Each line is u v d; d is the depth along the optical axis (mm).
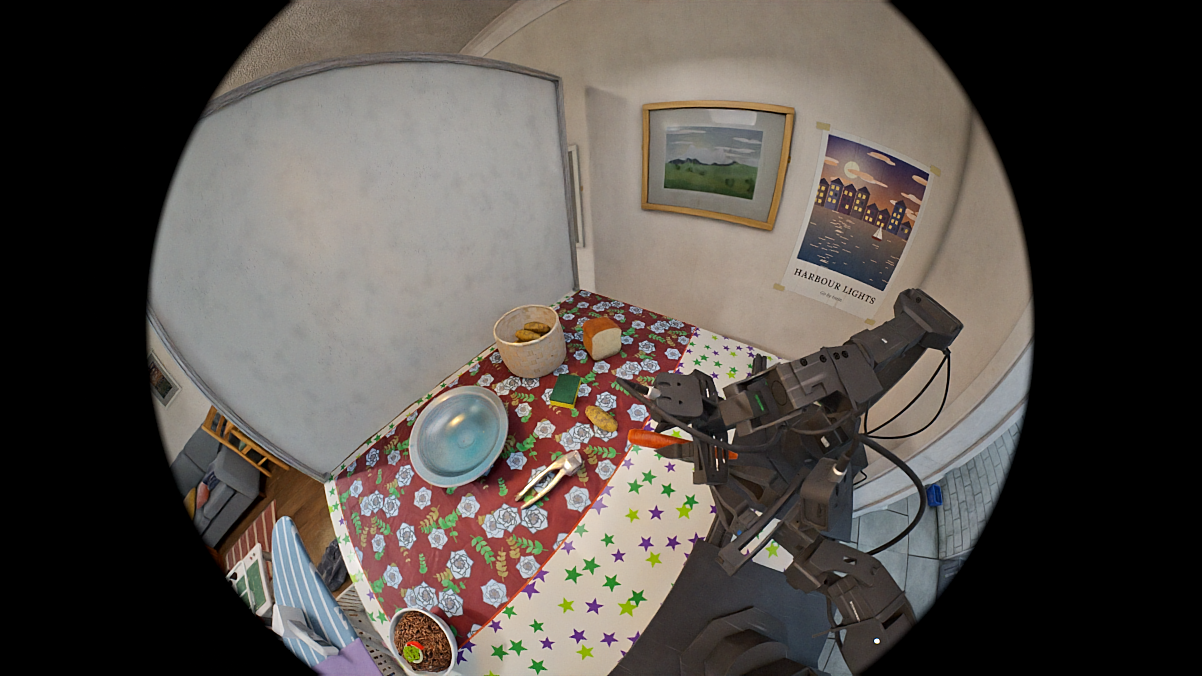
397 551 268
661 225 853
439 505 378
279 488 636
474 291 702
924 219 211
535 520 374
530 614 217
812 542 89
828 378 141
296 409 293
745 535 136
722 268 796
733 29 265
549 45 556
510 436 539
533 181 714
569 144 850
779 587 171
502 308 823
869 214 352
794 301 668
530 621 205
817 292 592
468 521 359
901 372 167
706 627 153
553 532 354
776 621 118
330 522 659
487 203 613
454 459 459
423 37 420
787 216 545
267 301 208
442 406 551
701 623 163
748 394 184
